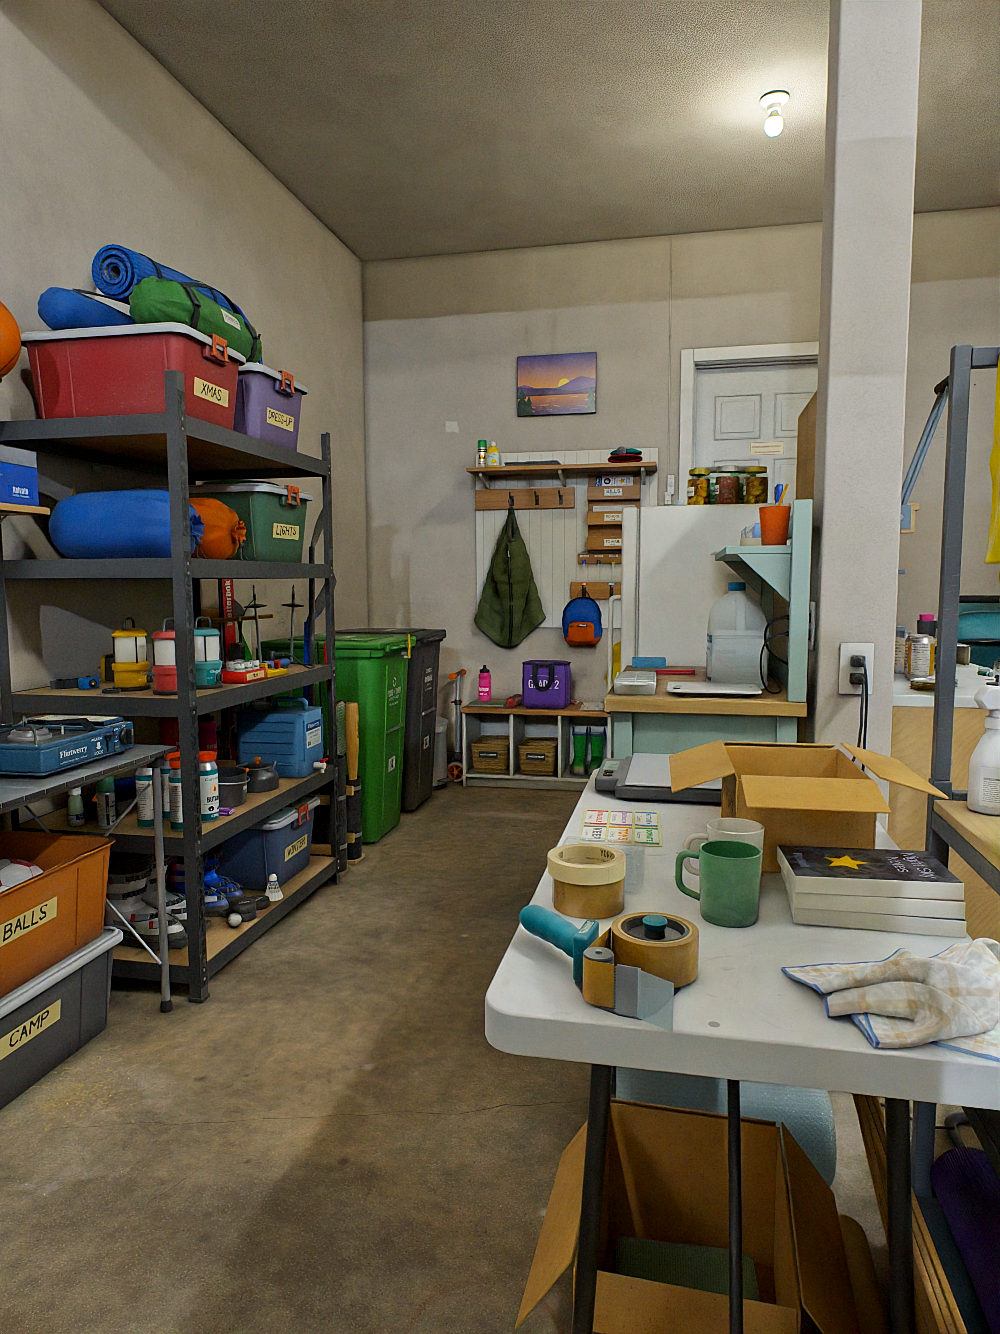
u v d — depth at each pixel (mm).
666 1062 843
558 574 5083
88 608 2849
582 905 1111
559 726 4779
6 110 2473
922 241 4517
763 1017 862
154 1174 1714
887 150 1797
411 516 5254
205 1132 1845
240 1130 1851
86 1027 2188
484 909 3090
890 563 1874
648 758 1923
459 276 5049
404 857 3676
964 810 1332
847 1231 1447
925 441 2098
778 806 1183
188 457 2976
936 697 1395
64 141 2703
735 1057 827
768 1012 872
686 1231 1501
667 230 4714
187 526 2304
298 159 3905
